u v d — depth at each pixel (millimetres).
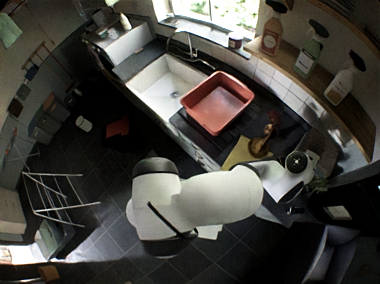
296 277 871
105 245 1713
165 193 293
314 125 876
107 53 1223
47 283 1335
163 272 1555
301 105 863
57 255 1657
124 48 1327
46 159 2278
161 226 264
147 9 1097
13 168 1909
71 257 1652
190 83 1514
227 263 1527
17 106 1447
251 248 1551
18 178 2145
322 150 753
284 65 538
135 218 287
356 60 234
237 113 897
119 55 1350
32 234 1801
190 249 1632
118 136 1594
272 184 464
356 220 897
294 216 814
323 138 773
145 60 1344
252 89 1111
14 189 2070
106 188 1962
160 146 2053
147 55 1368
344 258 745
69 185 2042
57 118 2275
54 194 2027
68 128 2396
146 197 284
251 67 972
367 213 702
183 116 1098
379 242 496
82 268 1588
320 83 497
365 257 720
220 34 1012
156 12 1081
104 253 1674
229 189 272
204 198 252
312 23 286
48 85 1946
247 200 284
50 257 1467
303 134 964
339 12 151
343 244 866
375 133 389
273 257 1466
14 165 1921
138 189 297
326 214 1418
